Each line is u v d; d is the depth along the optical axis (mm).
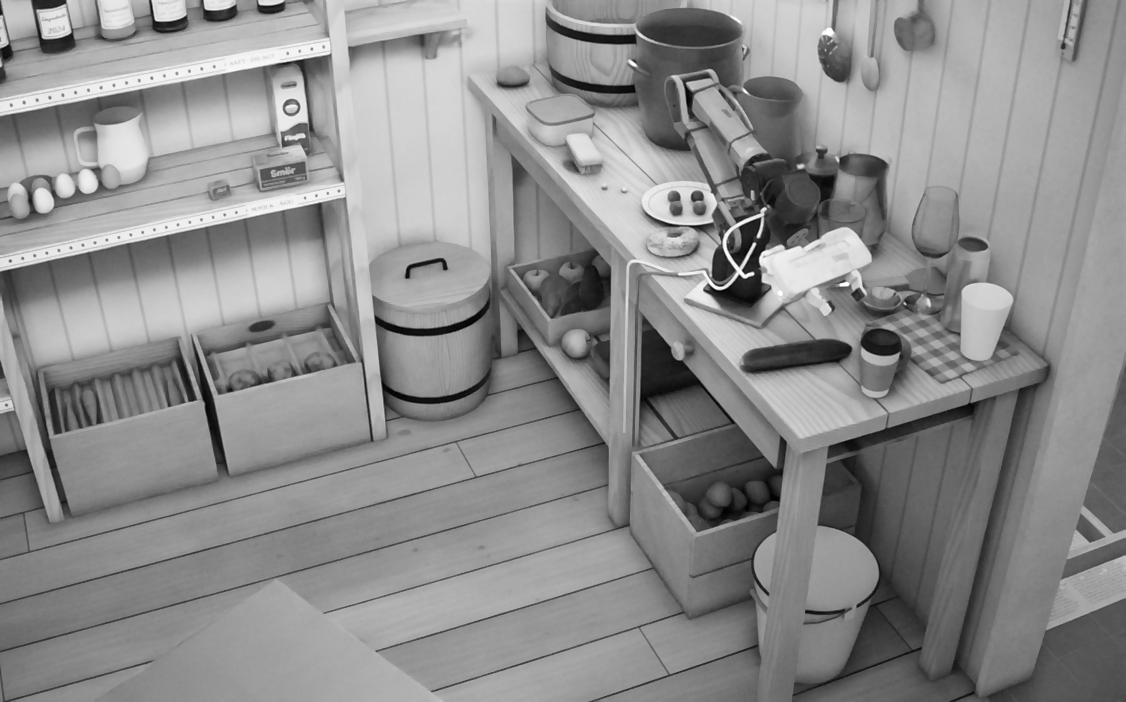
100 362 3303
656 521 2944
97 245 2820
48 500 3111
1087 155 2075
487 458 3349
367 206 3402
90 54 2738
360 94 3228
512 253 3520
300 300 3473
